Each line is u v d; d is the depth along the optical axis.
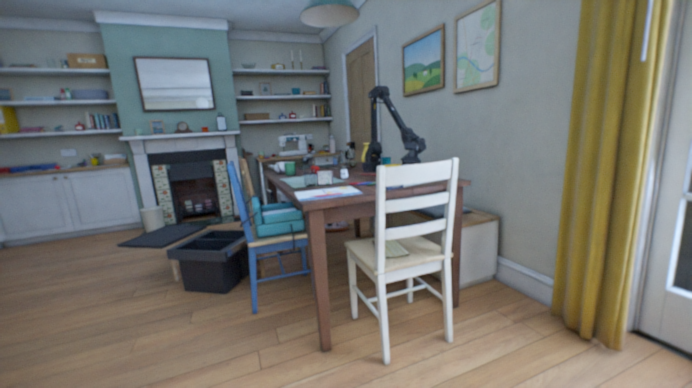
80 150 3.695
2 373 1.445
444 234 1.372
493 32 1.791
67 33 3.473
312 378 1.299
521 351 1.377
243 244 2.151
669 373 1.212
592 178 1.297
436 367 1.316
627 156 1.171
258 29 4.095
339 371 1.328
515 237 1.854
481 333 1.511
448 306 1.431
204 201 4.267
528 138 1.688
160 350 1.535
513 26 1.681
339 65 4.100
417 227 1.279
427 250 1.452
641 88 1.100
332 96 4.515
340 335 1.562
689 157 1.223
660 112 1.246
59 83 3.519
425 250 1.454
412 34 2.530
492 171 1.950
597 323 1.371
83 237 3.569
